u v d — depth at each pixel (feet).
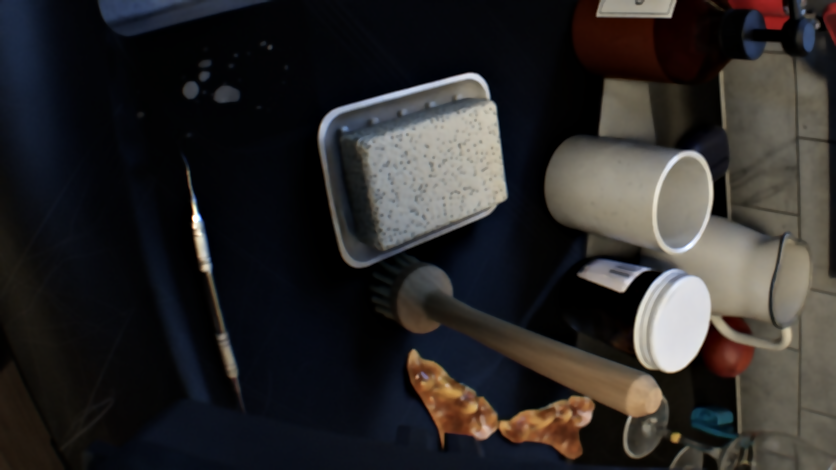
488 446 1.592
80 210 0.814
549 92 1.682
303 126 1.171
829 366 2.315
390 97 1.268
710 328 2.211
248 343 1.084
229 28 1.031
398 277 1.265
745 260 1.861
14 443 2.286
